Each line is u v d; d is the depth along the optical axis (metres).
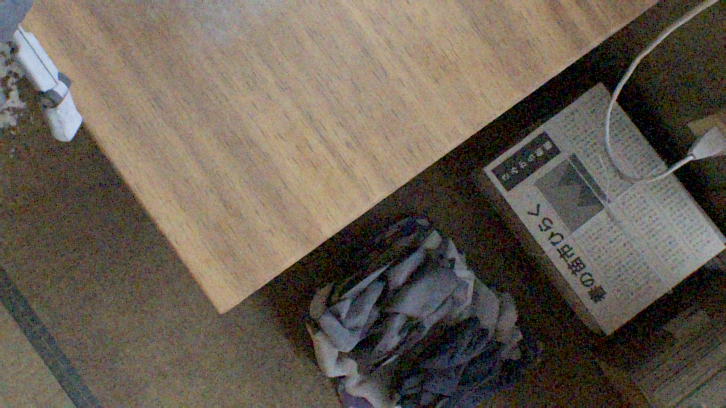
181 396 1.424
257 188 0.713
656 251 1.282
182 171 0.714
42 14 0.717
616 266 1.282
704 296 1.308
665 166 1.297
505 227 1.433
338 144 0.714
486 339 1.276
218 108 0.715
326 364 1.332
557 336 1.428
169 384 1.425
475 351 1.264
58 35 0.716
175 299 1.428
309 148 0.714
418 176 1.435
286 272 1.430
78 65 0.716
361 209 0.714
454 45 0.717
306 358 1.426
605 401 1.425
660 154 1.383
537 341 1.397
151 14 0.717
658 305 1.429
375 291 1.268
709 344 1.182
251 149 0.714
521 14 0.718
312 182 0.713
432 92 0.716
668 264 1.282
